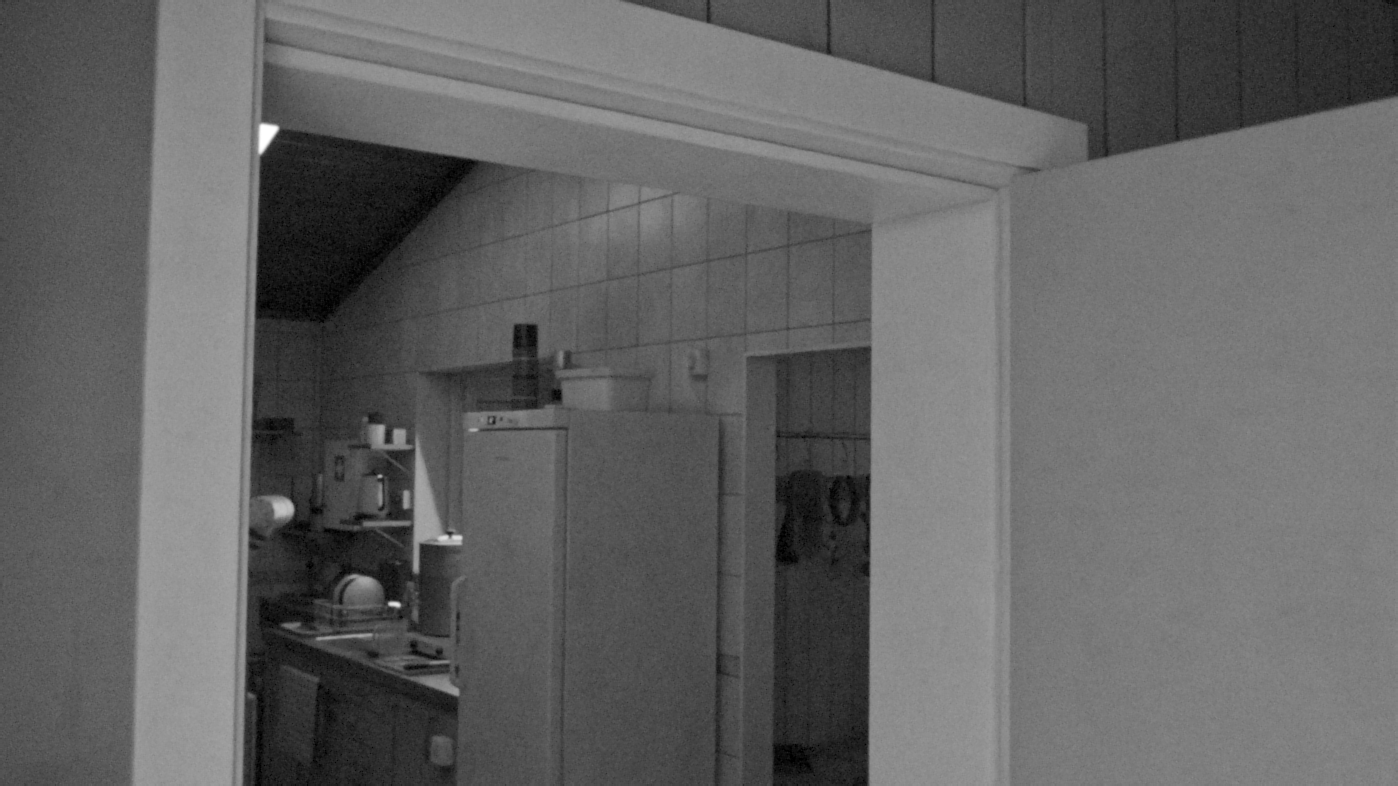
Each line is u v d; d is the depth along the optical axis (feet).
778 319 13.279
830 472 17.152
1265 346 3.829
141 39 2.893
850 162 4.425
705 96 3.823
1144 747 4.100
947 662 4.954
